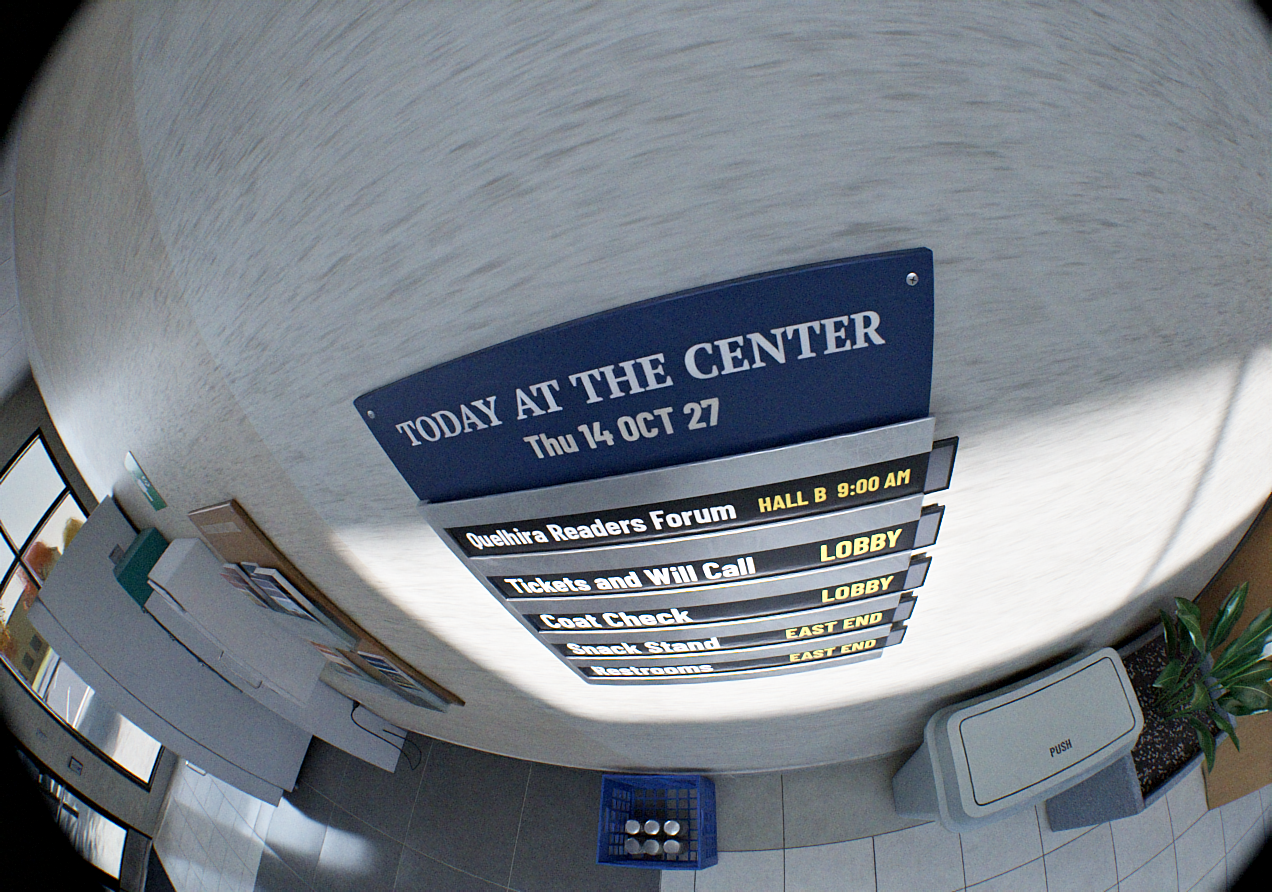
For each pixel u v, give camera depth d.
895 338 0.209
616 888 0.843
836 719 0.667
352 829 0.977
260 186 0.167
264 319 0.230
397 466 0.293
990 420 0.247
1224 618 0.282
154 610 0.547
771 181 0.179
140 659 0.578
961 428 0.254
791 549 0.310
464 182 0.183
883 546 0.305
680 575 0.337
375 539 0.384
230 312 0.224
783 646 0.404
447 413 0.258
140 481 0.473
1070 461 0.263
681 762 0.977
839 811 0.934
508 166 0.178
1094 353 0.204
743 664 0.446
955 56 0.121
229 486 0.380
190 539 0.559
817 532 0.290
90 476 0.761
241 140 0.141
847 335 0.211
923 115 0.146
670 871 0.883
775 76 0.146
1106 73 0.088
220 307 0.221
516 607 0.388
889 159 0.163
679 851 0.882
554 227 0.198
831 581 0.328
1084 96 0.106
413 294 0.221
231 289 0.212
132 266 0.177
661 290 0.217
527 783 1.256
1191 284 0.145
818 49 0.135
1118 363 0.204
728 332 0.216
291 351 0.247
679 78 0.151
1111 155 0.121
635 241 0.202
